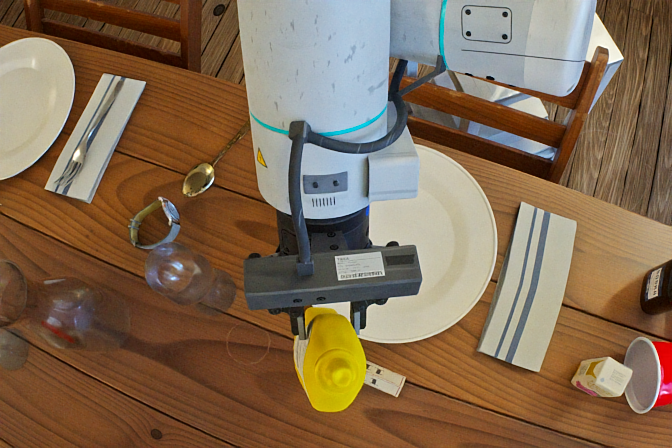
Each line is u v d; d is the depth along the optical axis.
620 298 0.744
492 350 0.730
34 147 0.866
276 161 0.403
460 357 0.744
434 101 0.958
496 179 0.805
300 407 0.745
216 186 0.841
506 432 0.712
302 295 0.412
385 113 0.408
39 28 1.151
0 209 0.865
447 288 0.753
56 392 0.776
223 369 0.767
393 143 0.418
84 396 0.771
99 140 0.865
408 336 0.738
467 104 0.941
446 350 0.748
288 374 0.758
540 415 0.713
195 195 0.835
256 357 0.768
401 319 0.746
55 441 0.756
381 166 0.403
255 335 0.776
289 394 0.751
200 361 0.772
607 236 0.768
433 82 1.352
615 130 1.600
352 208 0.426
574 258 0.765
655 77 1.635
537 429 0.709
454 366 0.742
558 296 0.741
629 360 0.710
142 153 0.865
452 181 0.789
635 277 0.749
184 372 0.770
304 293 0.410
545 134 0.923
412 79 0.952
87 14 1.089
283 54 0.346
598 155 1.584
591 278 0.755
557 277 0.748
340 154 0.392
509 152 0.969
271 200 0.433
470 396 0.729
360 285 0.410
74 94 0.909
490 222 0.768
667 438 0.684
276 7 0.327
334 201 0.416
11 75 0.924
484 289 0.743
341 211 0.423
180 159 0.856
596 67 0.791
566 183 1.571
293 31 0.334
